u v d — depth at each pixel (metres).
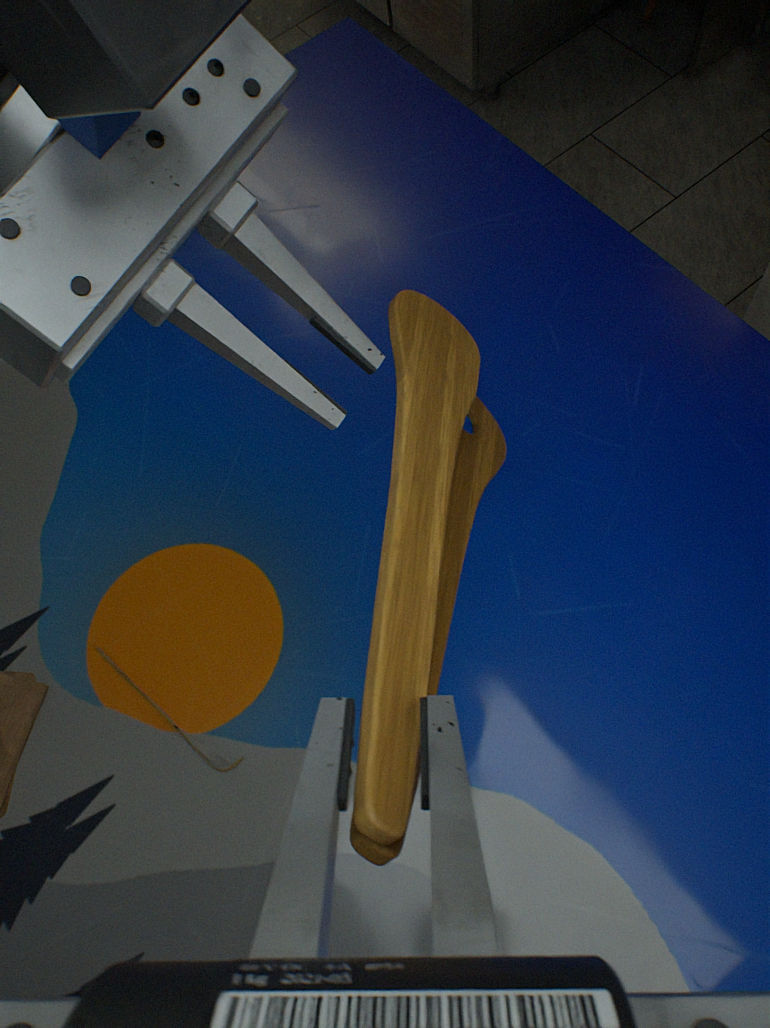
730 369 0.857
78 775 0.743
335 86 1.073
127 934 0.687
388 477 0.839
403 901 0.680
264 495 0.842
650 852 0.680
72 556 0.832
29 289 0.255
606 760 0.712
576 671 0.745
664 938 0.655
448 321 0.422
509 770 0.715
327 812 0.181
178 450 0.872
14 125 0.258
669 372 0.861
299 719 0.747
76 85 0.199
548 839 0.690
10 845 0.724
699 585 0.767
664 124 2.184
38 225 0.258
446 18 2.028
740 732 0.712
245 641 0.781
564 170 2.148
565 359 0.878
